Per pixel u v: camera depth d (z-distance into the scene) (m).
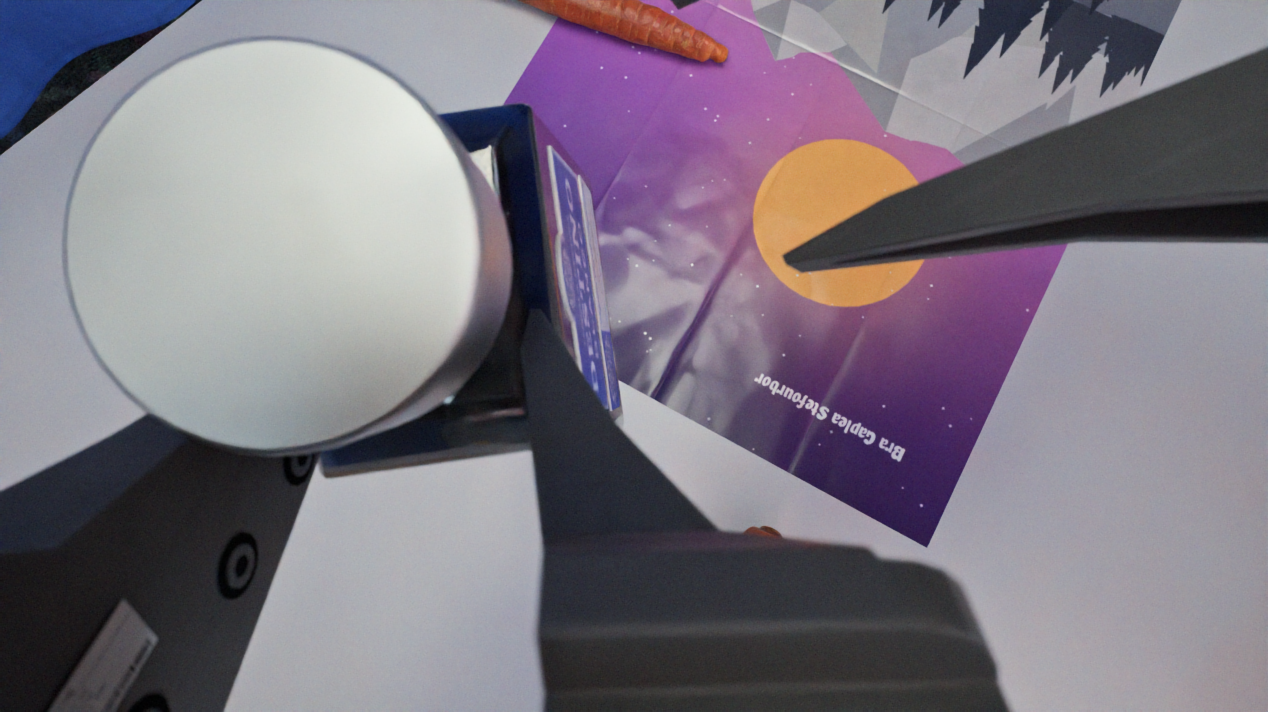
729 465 0.393
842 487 0.390
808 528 0.387
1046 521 0.386
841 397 0.399
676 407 0.399
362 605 0.382
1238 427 0.394
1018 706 0.369
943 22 0.442
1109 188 0.086
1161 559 0.382
